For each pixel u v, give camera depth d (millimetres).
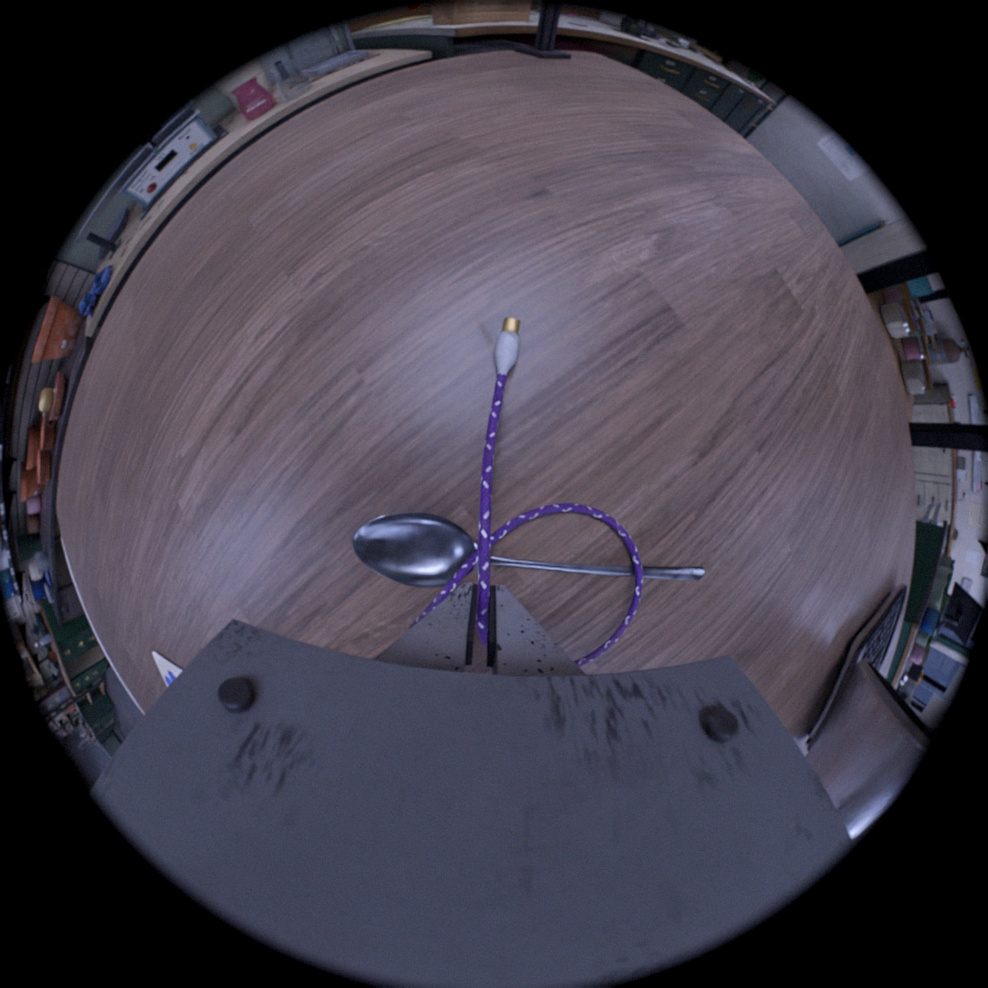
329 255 130
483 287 137
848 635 182
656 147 118
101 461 133
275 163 109
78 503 134
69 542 138
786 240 129
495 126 117
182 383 134
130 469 138
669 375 145
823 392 147
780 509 156
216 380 136
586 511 147
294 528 148
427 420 144
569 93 105
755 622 165
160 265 113
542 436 147
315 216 125
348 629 155
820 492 156
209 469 142
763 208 124
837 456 154
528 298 139
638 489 151
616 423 147
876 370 145
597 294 139
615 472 150
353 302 136
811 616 170
